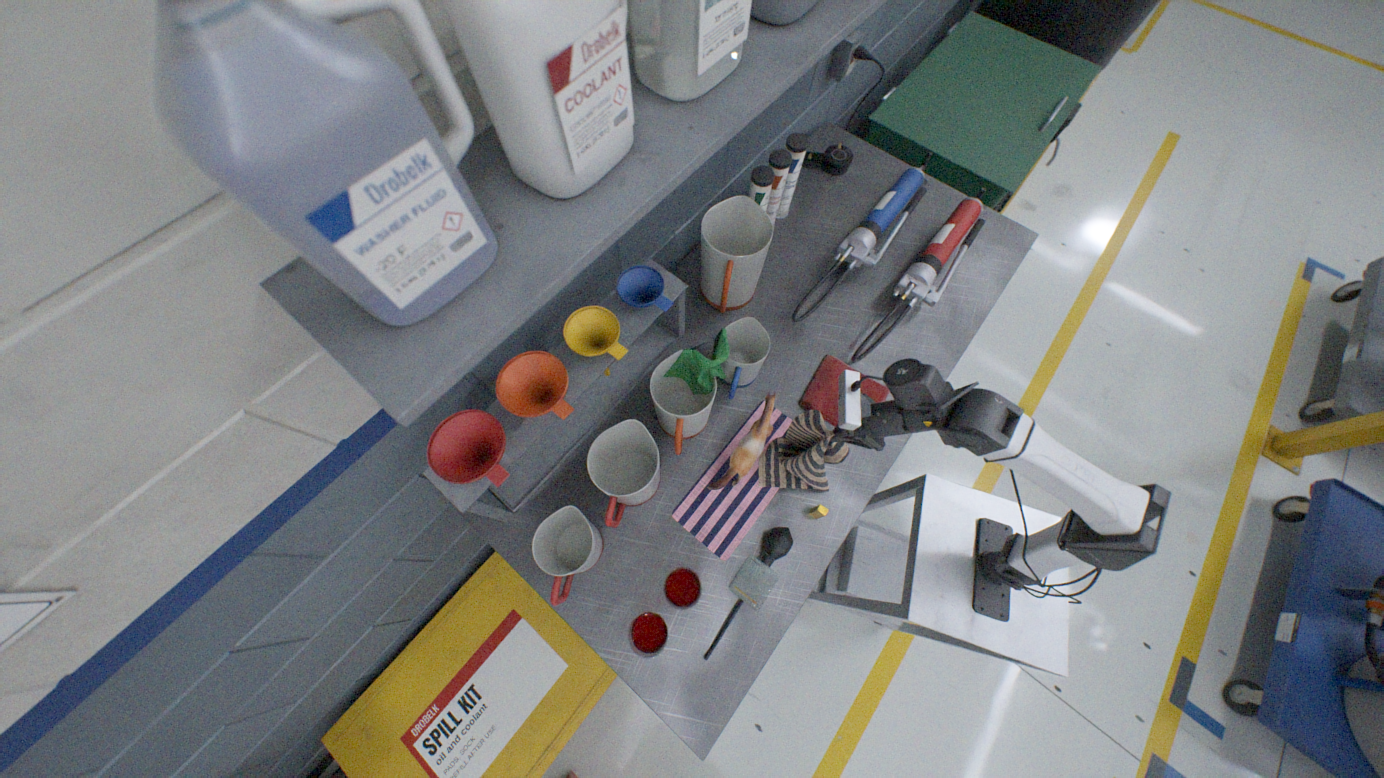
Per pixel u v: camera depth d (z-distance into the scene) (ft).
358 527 2.856
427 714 4.169
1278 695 4.785
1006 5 5.984
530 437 2.726
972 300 4.017
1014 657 2.954
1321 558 5.379
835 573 5.154
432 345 1.480
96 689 2.035
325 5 0.966
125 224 1.230
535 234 1.671
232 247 1.450
